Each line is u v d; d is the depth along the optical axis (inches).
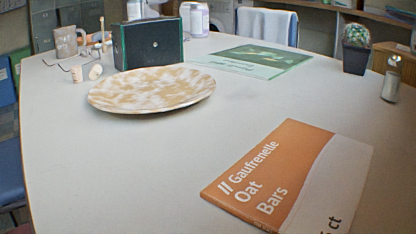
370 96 15.76
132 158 10.27
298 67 21.62
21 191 23.45
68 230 6.80
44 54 34.51
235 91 16.43
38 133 12.24
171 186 8.77
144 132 12.11
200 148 10.81
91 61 25.05
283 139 10.71
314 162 9.15
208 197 7.96
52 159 10.14
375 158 9.38
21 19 99.23
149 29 19.96
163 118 13.34
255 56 24.07
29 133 12.26
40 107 15.45
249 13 46.68
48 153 10.56
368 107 14.08
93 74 19.49
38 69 25.72
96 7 106.89
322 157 9.39
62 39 27.97
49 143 11.33
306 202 7.36
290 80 18.37
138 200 8.15
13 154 29.35
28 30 103.98
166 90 16.09
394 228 5.94
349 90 16.71
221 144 11.03
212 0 100.82
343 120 12.61
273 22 42.88
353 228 6.40
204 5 32.74
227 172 8.95
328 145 10.10
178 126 12.54
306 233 6.29
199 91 15.21
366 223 6.45
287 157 9.55
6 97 96.84
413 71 26.33
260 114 13.45
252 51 26.07
